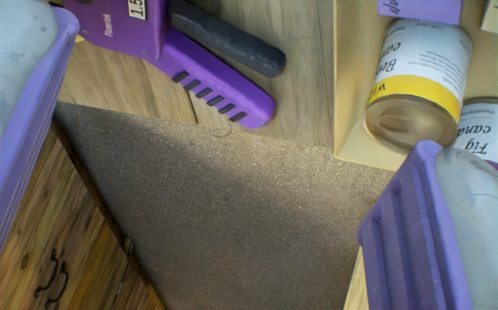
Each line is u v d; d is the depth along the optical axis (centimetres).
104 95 80.0
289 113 73.0
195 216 322.9
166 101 77.5
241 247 335.0
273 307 383.4
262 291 370.0
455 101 53.8
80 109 277.8
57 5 64.0
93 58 74.9
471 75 60.5
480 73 60.0
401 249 8.2
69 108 279.6
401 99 52.5
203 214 319.1
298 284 350.2
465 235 7.6
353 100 67.1
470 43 56.8
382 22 58.7
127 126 277.9
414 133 56.0
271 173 275.2
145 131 277.0
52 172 280.0
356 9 57.8
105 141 292.2
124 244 363.2
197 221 326.4
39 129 6.9
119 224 354.3
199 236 338.5
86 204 309.8
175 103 77.3
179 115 79.0
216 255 350.3
